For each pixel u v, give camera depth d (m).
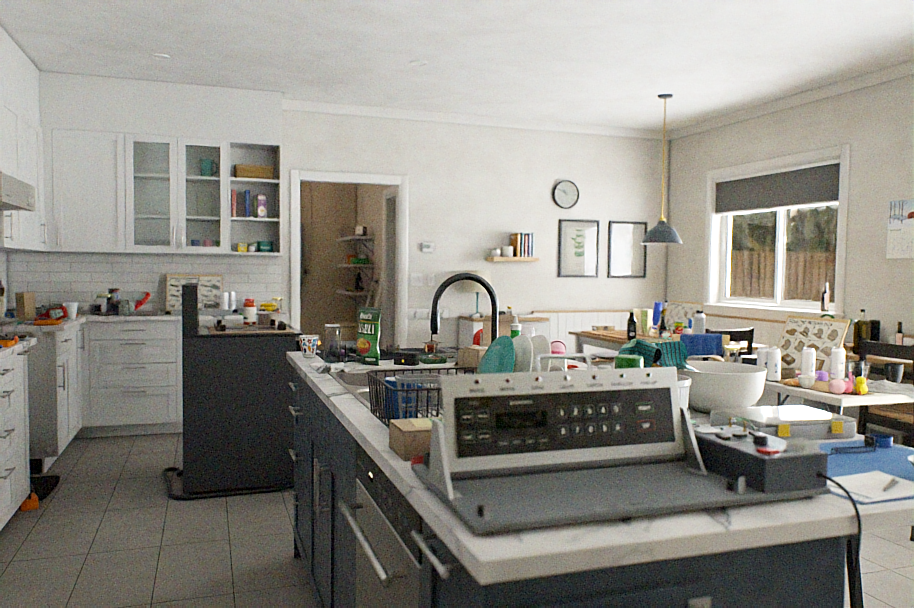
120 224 5.666
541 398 1.264
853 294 5.453
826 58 4.901
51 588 2.938
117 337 5.454
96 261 5.921
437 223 6.835
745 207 6.565
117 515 3.803
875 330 4.969
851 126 5.461
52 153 5.491
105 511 3.867
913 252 4.984
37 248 5.268
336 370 2.679
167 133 5.759
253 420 4.188
